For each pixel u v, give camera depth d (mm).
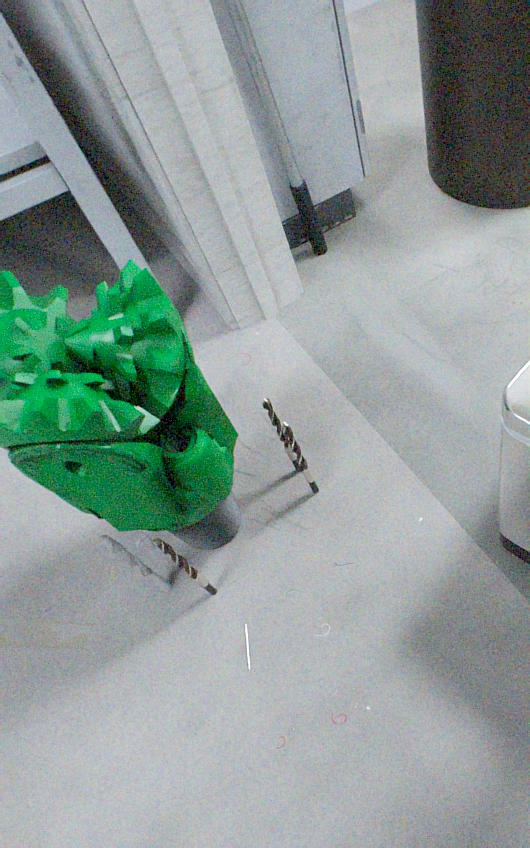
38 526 844
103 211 821
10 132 765
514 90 943
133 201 1125
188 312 1032
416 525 819
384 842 641
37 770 691
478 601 764
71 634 766
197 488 632
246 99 869
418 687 716
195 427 617
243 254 902
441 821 648
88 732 708
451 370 945
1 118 781
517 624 747
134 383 562
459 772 670
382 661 733
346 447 884
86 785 681
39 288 1077
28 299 552
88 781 683
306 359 969
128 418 517
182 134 749
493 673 720
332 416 912
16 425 476
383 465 867
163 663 743
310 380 948
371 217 1130
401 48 1416
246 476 868
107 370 552
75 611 781
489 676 719
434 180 1163
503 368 942
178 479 617
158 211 1022
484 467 858
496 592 768
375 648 741
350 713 705
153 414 589
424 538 809
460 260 1063
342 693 717
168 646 753
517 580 775
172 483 625
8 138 759
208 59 710
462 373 941
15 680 741
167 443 611
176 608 777
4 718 720
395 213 1132
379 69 1377
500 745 682
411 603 766
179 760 689
